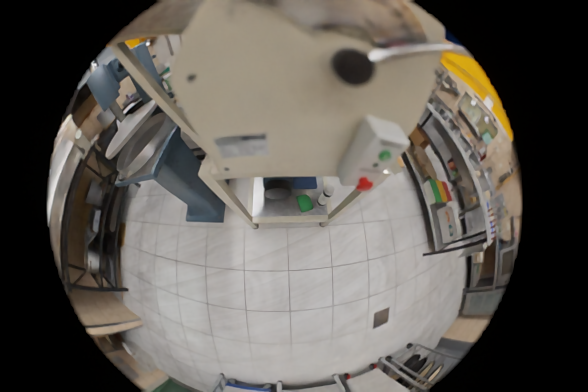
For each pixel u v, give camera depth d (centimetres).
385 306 79.5
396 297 81.5
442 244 77.2
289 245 103.3
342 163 27.6
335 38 6.7
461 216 103.2
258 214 89.2
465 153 39.0
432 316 59.1
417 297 77.0
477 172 34.1
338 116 17.9
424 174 107.8
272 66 10.8
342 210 68.6
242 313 81.1
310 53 9.1
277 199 89.8
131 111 40.8
